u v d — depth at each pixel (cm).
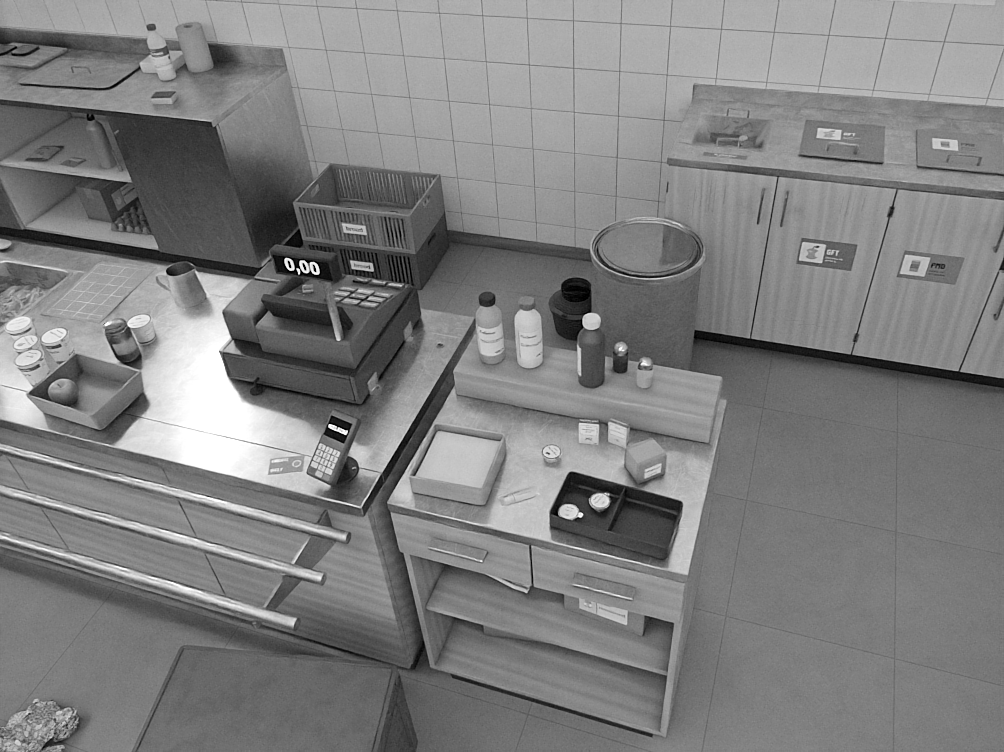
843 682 250.8
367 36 384.4
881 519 294.4
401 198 428.6
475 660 249.3
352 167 424.8
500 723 247.8
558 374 214.3
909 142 311.8
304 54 401.5
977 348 323.7
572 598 222.8
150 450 214.8
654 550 179.0
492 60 371.8
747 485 309.5
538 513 191.8
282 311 218.2
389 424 216.5
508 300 404.0
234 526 227.2
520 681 243.5
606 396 207.1
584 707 236.4
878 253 311.8
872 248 311.2
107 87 398.3
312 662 219.8
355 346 215.2
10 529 280.6
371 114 411.0
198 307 260.6
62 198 480.5
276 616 180.9
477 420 215.7
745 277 337.2
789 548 287.7
